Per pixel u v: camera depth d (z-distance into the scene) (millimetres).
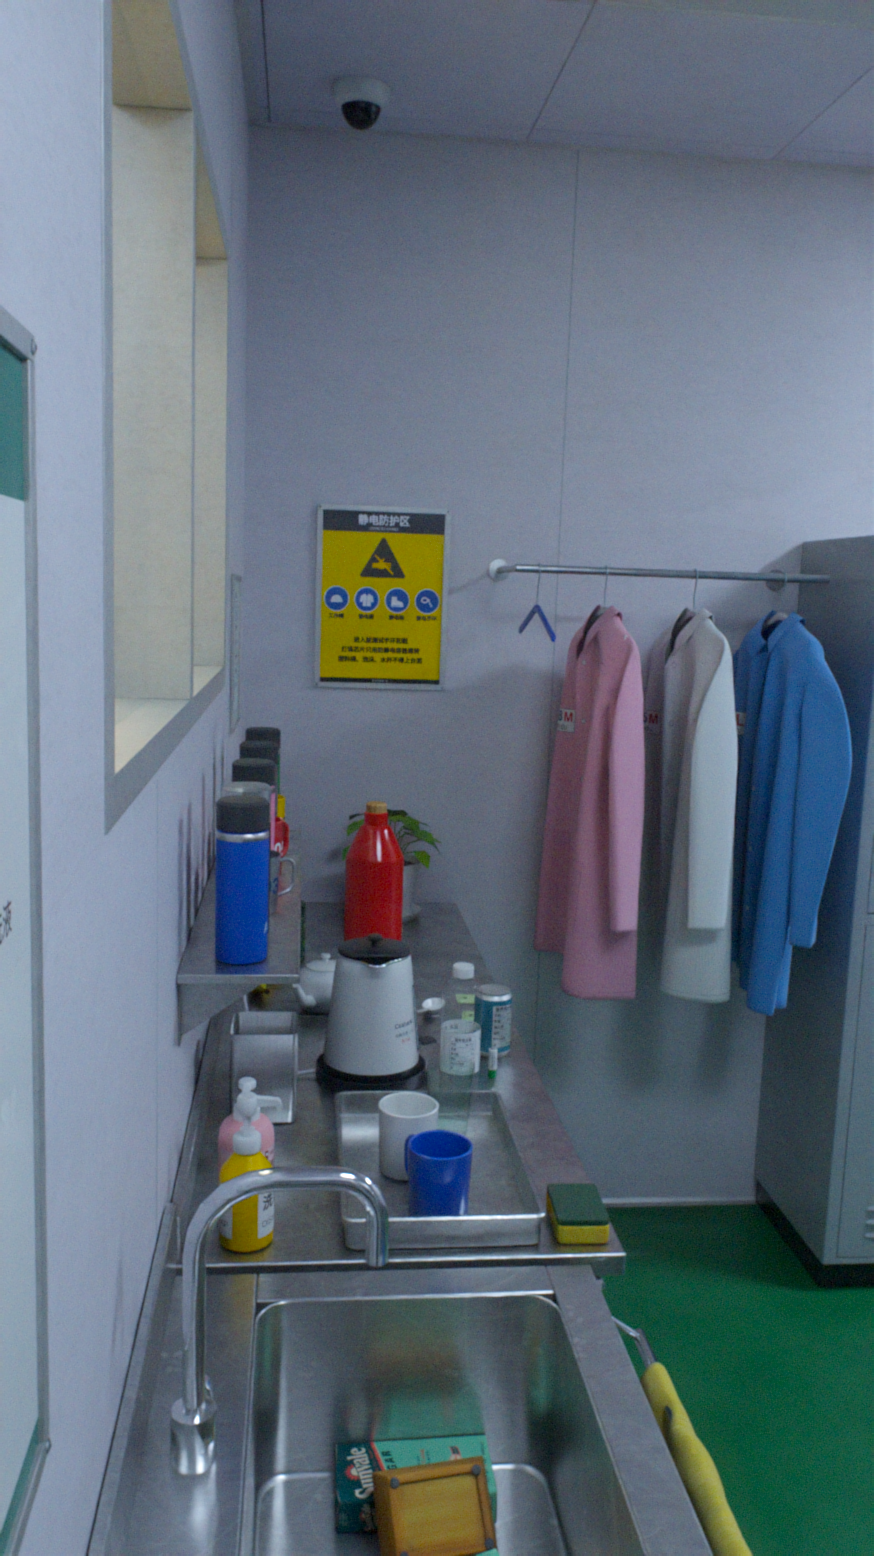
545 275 2910
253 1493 1282
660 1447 1132
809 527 3071
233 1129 1531
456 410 2935
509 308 2912
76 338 760
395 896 2416
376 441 2926
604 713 2591
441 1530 1241
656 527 3029
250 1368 1228
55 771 719
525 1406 1393
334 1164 1667
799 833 2610
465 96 2596
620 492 3007
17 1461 632
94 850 862
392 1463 1343
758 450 3028
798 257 2967
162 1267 1244
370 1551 1271
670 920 2695
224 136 2024
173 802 1397
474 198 2866
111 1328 986
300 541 2942
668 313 2954
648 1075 3247
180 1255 1414
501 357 2927
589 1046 3216
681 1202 3304
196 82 1518
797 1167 3031
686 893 2657
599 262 2919
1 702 569
